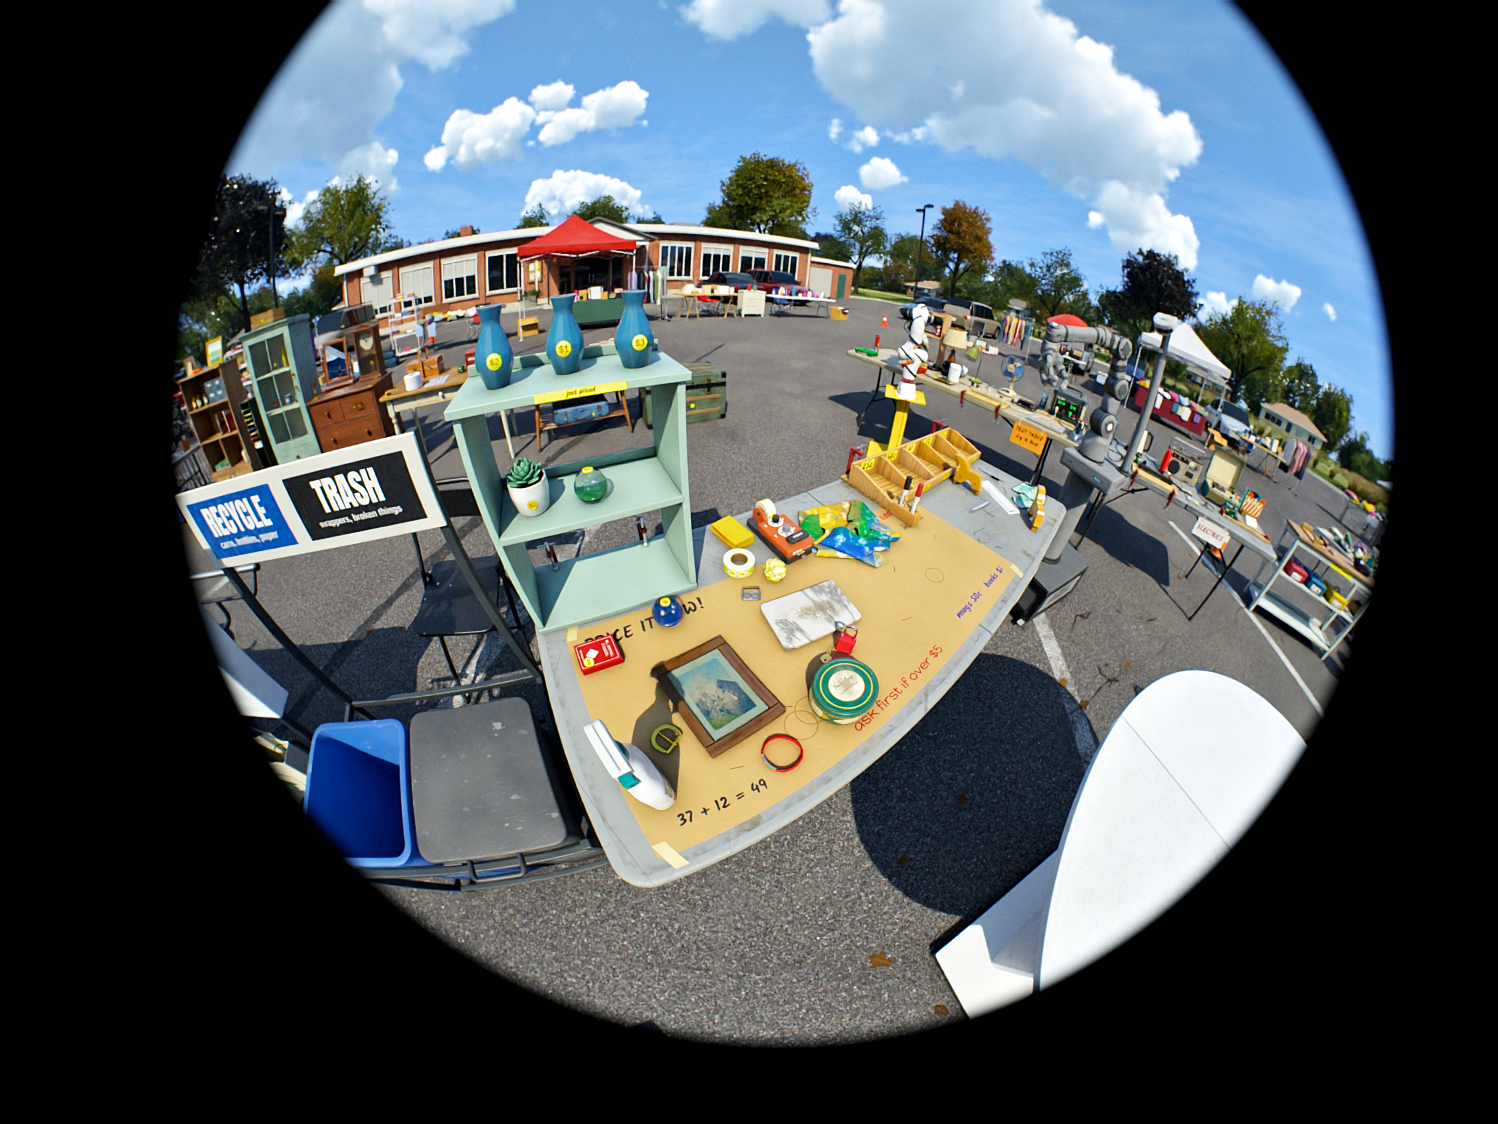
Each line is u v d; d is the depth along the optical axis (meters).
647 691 0.512
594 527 1.906
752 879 0.451
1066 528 1.372
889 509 1.124
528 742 0.368
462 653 0.905
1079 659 1.125
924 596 0.795
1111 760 0.266
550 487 0.618
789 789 0.370
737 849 0.263
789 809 0.335
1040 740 0.803
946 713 1.031
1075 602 1.489
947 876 0.399
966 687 1.135
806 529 0.987
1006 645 1.312
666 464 0.723
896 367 3.130
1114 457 1.714
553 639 0.557
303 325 0.920
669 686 0.519
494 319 0.404
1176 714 0.269
